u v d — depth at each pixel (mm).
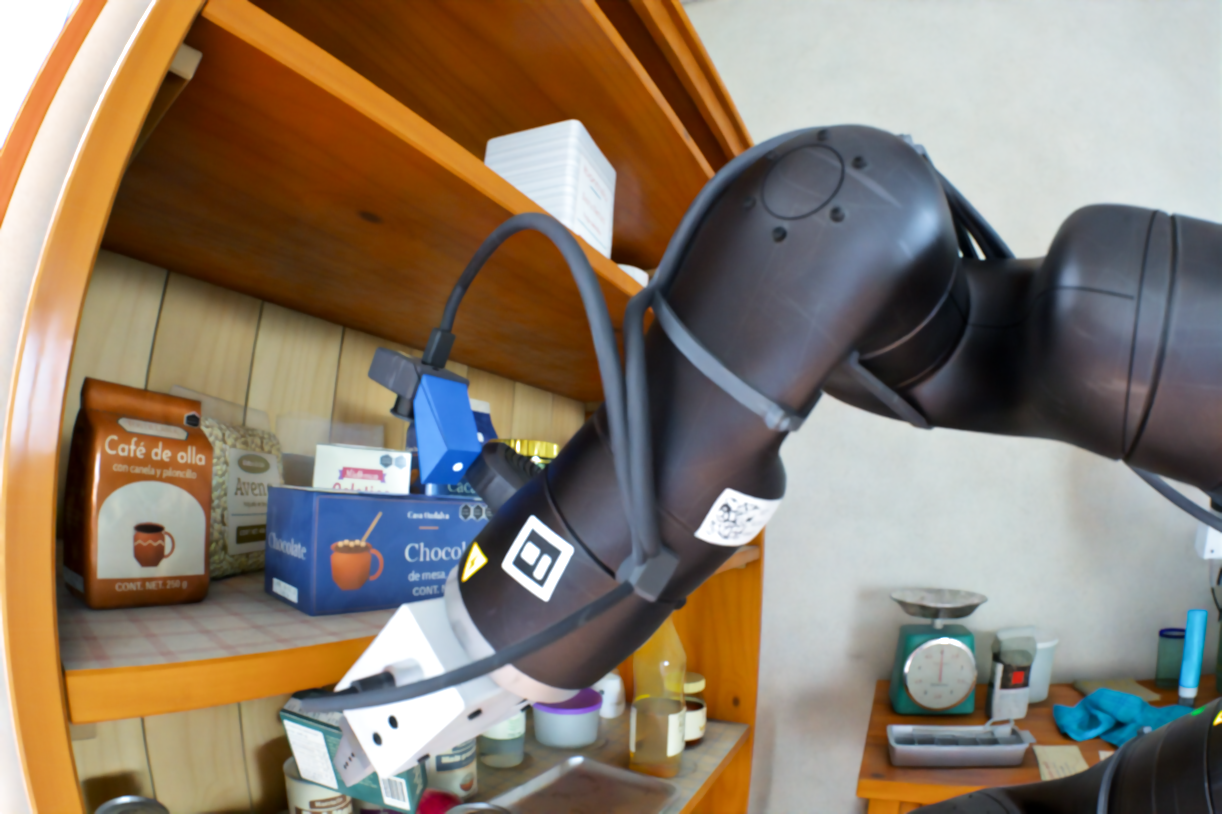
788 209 133
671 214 897
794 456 1278
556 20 478
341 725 192
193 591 247
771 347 137
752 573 963
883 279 123
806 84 1391
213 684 173
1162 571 857
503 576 172
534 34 497
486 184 343
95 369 362
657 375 161
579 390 1026
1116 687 806
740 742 857
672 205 866
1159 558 865
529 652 127
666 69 775
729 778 915
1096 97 1012
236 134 249
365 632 259
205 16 159
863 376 150
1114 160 989
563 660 171
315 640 230
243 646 200
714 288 150
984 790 303
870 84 1305
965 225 167
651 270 1130
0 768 226
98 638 156
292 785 418
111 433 204
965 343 161
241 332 512
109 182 135
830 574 1199
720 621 975
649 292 171
